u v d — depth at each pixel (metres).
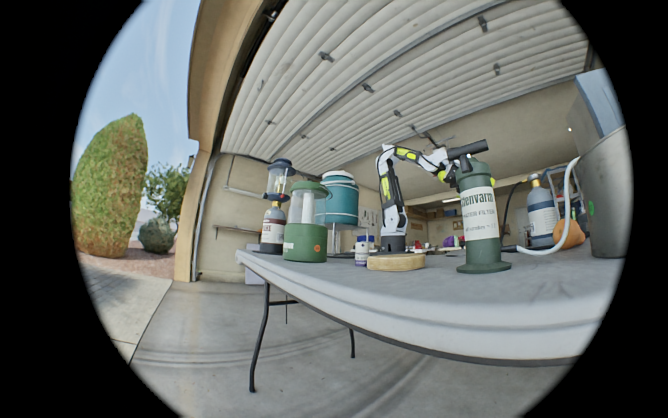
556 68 0.843
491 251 0.210
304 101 1.824
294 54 1.209
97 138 1.012
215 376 0.469
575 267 0.091
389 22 0.971
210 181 2.609
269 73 1.354
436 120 2.067
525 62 0.962
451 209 7.802
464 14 0.778
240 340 0.907
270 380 0.581
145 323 0.565
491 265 0.199
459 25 0.879
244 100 1.618
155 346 0.435
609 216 0.066
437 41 1.063
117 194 1.367
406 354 0.911
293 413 0.386
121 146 1.403
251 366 0.511
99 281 0.565
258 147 2.729
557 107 1.655
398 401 0.480
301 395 0.513
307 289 0.231
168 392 0.217
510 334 0.066
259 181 3.293
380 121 2.158
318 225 0.493
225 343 0.807
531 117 2.087
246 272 2.612
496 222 0.223
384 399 0.505
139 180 1.875
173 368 0.370
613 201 0.061
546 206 0.353
